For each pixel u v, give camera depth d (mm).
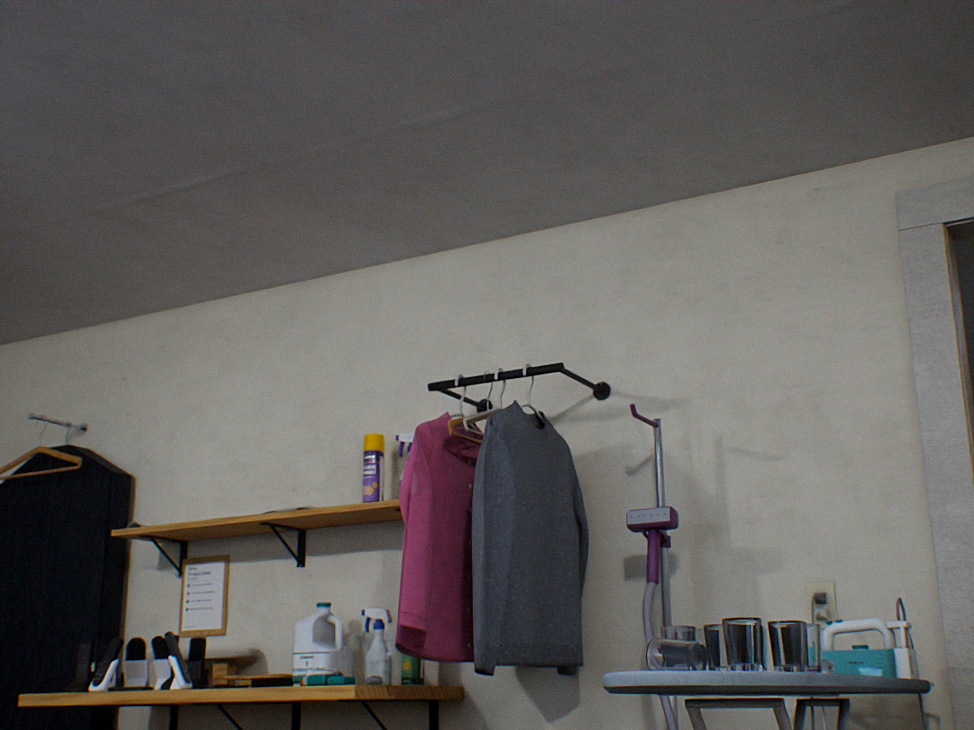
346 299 4052
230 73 2797
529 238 3755
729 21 2610
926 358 3073
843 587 3060
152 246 3834
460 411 3369
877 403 3124
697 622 3220
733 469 3268
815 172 3351
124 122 3025
